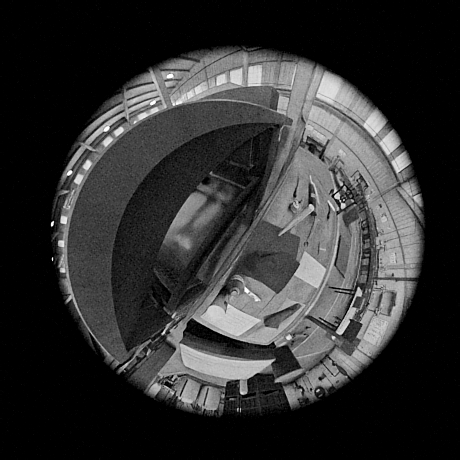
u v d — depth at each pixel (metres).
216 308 0.215
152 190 0.099
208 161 0.222
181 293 0.461
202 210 1.558
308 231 0.513
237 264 0.477
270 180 0.804
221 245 1.406
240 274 0.463
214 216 1.524
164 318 0.308
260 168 0.759
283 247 0.493
